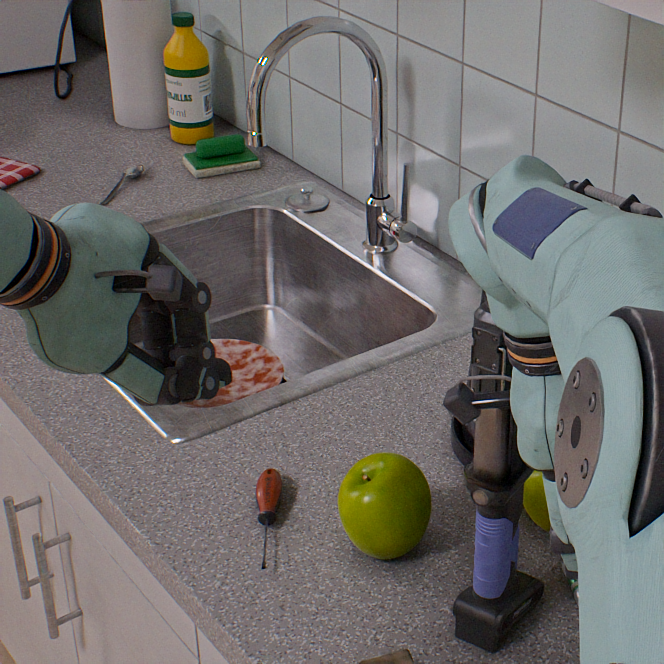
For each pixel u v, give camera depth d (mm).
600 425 426
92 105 2156
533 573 1150
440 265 1702
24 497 1609
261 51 1975
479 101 1583
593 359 449
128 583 1366
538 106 1498
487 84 1561
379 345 1707
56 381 1372
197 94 1992
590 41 1398
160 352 869
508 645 1064
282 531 1175
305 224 1789
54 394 1349
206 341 867
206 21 2088
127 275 767
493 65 1541
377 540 1111
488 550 1019
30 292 725
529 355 815
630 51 1355
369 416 1361
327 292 1781
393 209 1709
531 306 624
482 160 1614
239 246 1838
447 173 1682
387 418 1361
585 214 595
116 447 1272
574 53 1423
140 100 2052
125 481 1223
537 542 1191
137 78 2033
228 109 2118
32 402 1332
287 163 1993
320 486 1242
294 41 1493
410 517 1116
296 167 1981
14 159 1916
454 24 1577
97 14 2426
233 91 2086
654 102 1349
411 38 1656
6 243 690
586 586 428
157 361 838
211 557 1133
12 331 1459
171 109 2004
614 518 415
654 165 1377
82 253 754
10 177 1828
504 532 1017
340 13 1770
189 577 1107
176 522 1174
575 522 441
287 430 1324
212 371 893
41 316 746
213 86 2136
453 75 1609
